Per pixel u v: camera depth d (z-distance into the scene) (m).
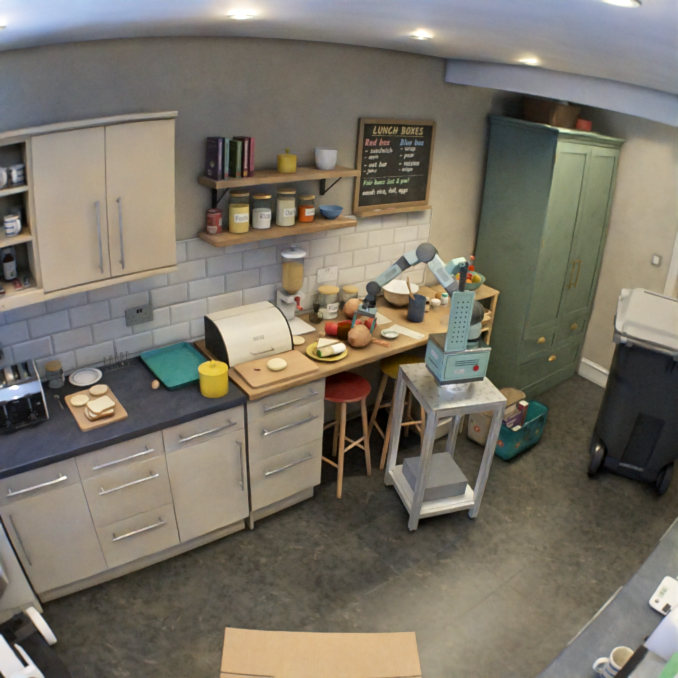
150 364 2.677
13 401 2.032
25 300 1.937
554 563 2.827
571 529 3.073
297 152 2.867
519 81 2.854
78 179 1.903
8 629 1.890
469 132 3.604
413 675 2.180
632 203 4.024
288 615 2.466
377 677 2.171
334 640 2.346
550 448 3.816
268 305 2.953
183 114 2.386
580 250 4.028
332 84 2.811
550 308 4.047
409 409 3.717
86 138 1.853
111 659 2.075
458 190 3.764
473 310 2.678
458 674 2.192
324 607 2.529
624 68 1.707
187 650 2.204
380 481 3.428
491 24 1.337
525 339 3.958
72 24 1.338
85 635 2.162
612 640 1.381
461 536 3.023
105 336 2.586
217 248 2.802
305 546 2.895
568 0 0.808
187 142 2.462
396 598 2.606
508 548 2.940
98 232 2.009
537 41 1.531
